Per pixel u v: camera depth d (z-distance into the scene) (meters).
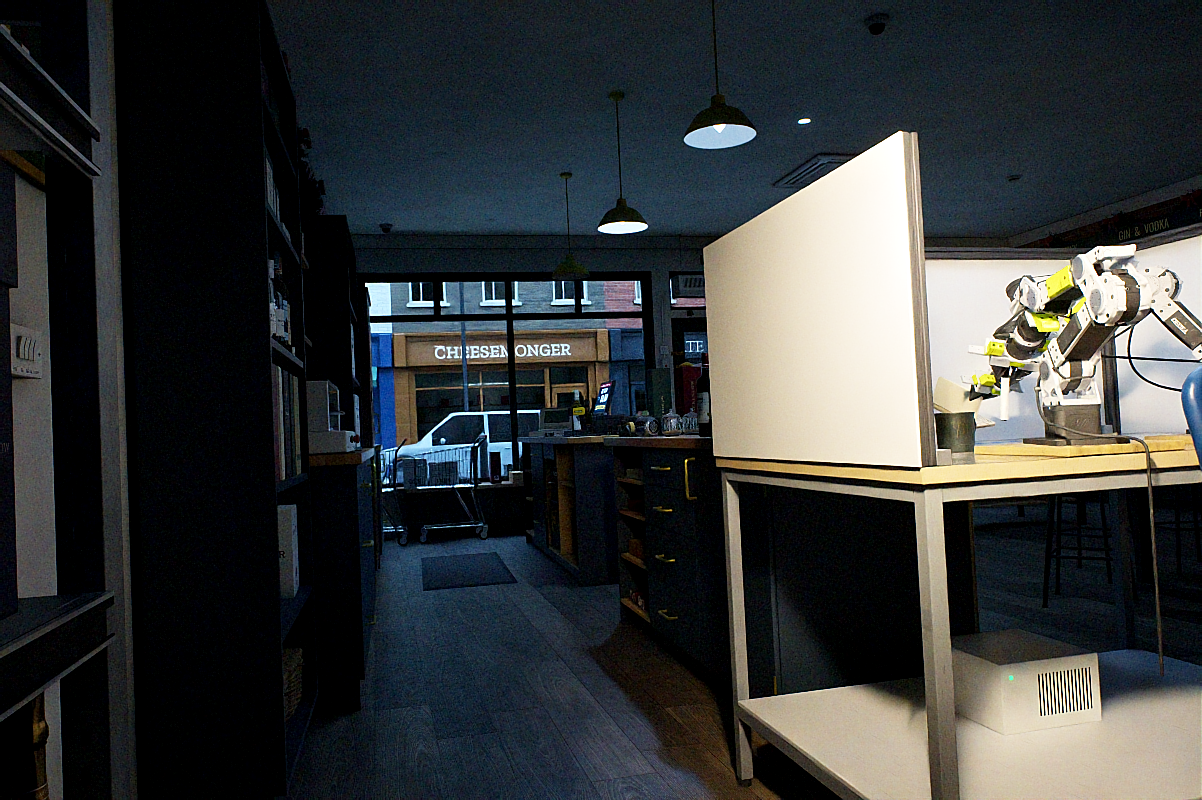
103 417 0.726
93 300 0.722
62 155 0.660
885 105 5.563
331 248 4.715
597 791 2.316
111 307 0.759
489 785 2.389
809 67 4.903
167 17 2.197
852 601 2.555
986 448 1.753
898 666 2.581
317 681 3.039
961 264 2.574
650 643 3.862
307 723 2.692
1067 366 1.676
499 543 7.597
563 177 6.713
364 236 8.417
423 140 5.809
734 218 8.463
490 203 7.484
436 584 5.598
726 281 2.224
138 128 2.171
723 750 2.563
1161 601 4.204
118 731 0.732
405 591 5.453
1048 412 1.706
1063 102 5.663
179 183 2.188
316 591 3.086
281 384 2.600
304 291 4.675
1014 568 5.253
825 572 2.539
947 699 1.461
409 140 5.796
